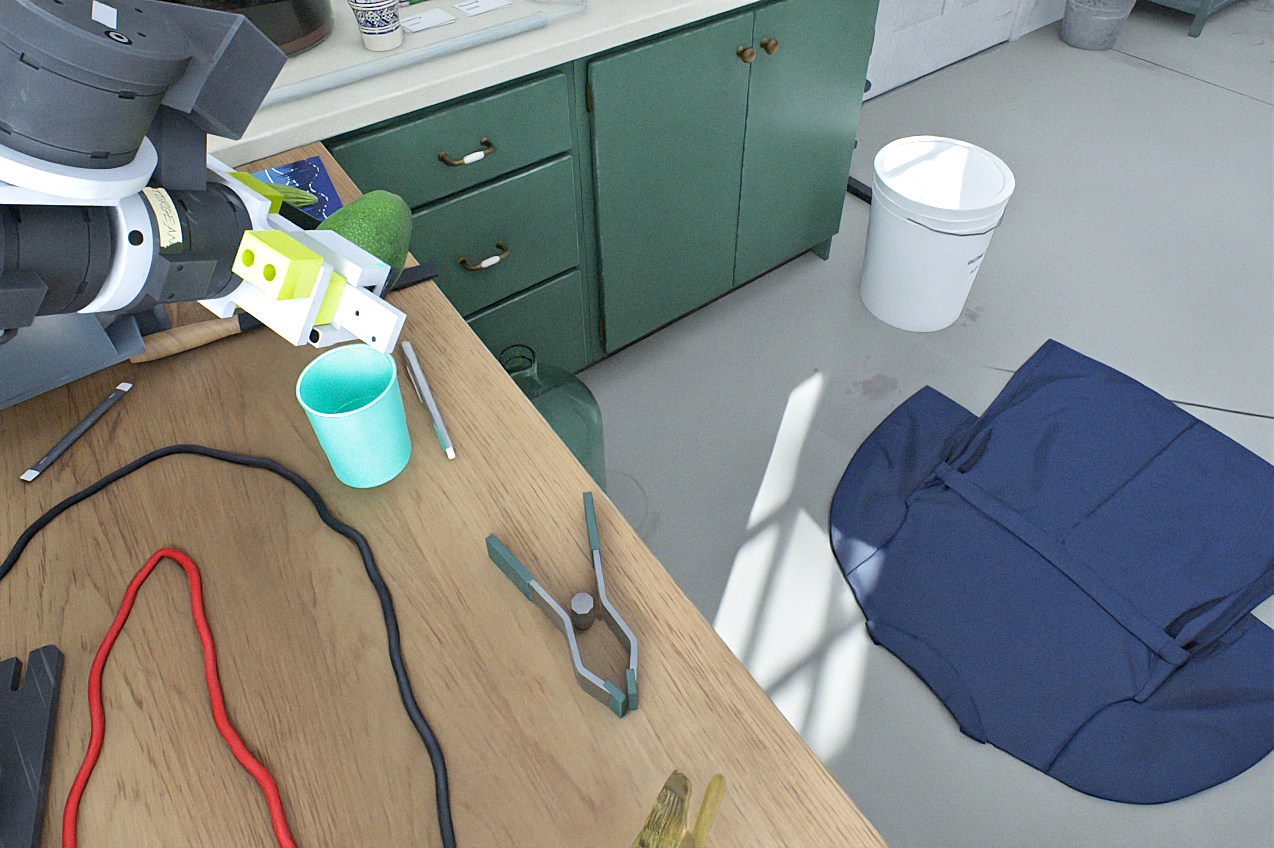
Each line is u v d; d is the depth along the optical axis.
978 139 2.793
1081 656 1.410
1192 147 2.729
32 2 0.253
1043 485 1.683
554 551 0.619
